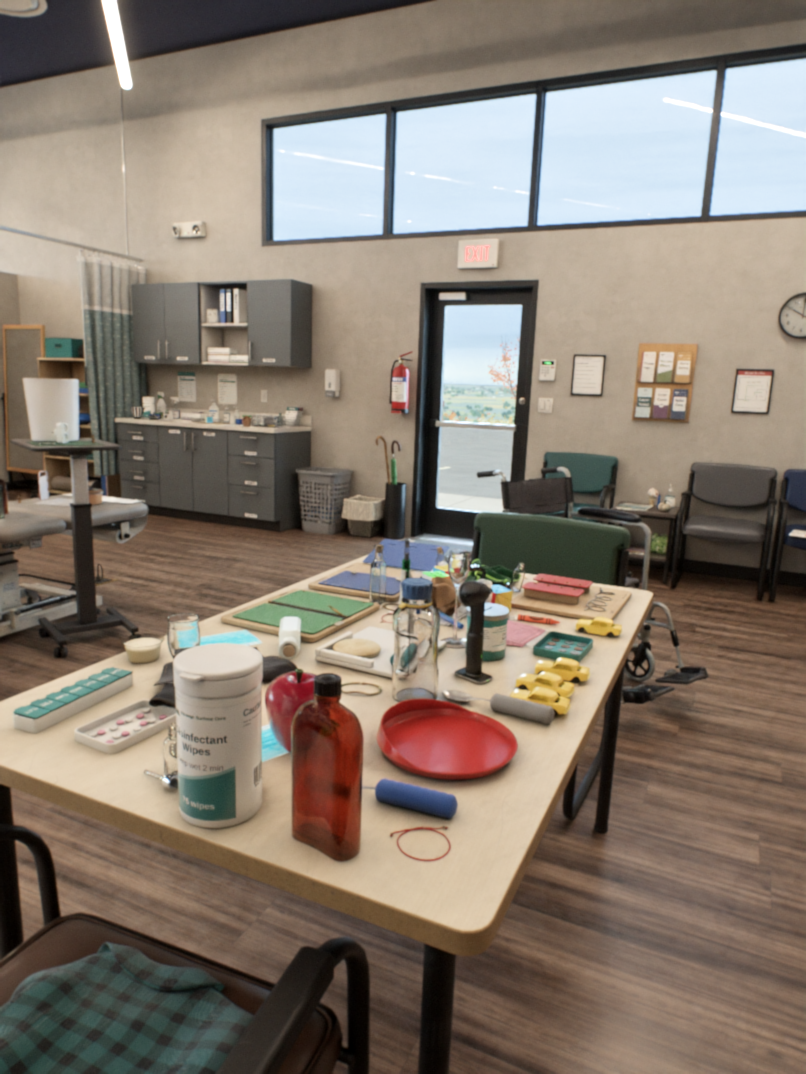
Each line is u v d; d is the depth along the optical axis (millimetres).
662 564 5565
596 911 1832
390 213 6048
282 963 1629
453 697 1292
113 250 7287
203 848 870
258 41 6226
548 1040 1459
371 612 1757
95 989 954
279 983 764
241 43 6297
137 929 1713
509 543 2655
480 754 1083
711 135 4941
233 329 6821
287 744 1061
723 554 5371
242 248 6651
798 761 2643
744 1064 1421
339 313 6351
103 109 7038
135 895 1826
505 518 2658
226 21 6321
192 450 6566
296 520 6638
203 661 882
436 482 6407
